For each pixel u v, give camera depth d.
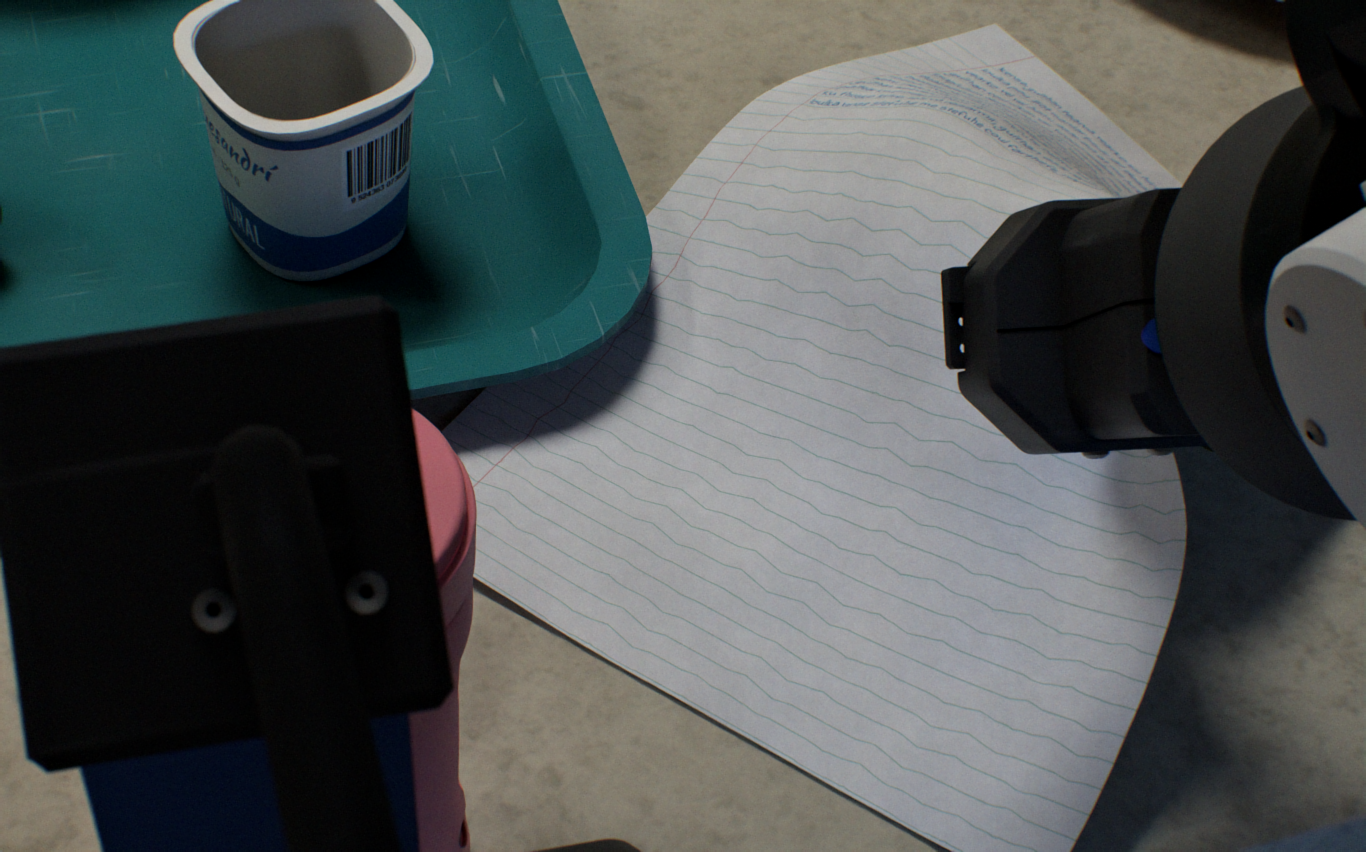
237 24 0.759
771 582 0.701
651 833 0.649
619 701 0.676
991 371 0.577
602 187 0.778
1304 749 0.674
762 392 0.737
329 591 0.172
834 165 0.756
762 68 0.852
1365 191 0.434
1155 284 0.525
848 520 0.709
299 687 0.163
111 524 0.225
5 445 0.225
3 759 0.658
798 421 0.728
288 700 0.163
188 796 0.229
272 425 0.228
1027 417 0.578
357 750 0.160
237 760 0.228
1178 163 0.827
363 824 0.155
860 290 0.728
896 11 0.874
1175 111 0.844
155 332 0.228
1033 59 0.857
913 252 0.719
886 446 0.711
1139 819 0.657
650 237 0.783
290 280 0.772
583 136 0.793
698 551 0.708
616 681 0.681
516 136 0.812
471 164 0.810
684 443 0.734
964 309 0.592
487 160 0.811
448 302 0.768
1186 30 0.872
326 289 0.770
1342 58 0.456
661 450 0.733
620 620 0.693
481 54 0.840
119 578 0.225
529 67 0.818
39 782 0.654
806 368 0.733
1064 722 0.657
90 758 0.224
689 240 0.776
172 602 0.225
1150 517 0.665
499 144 0.814
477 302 0.769
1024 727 0.661
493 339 0.733
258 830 0.232
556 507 0.718
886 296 0.721
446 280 0.774
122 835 0.230
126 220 0.787
